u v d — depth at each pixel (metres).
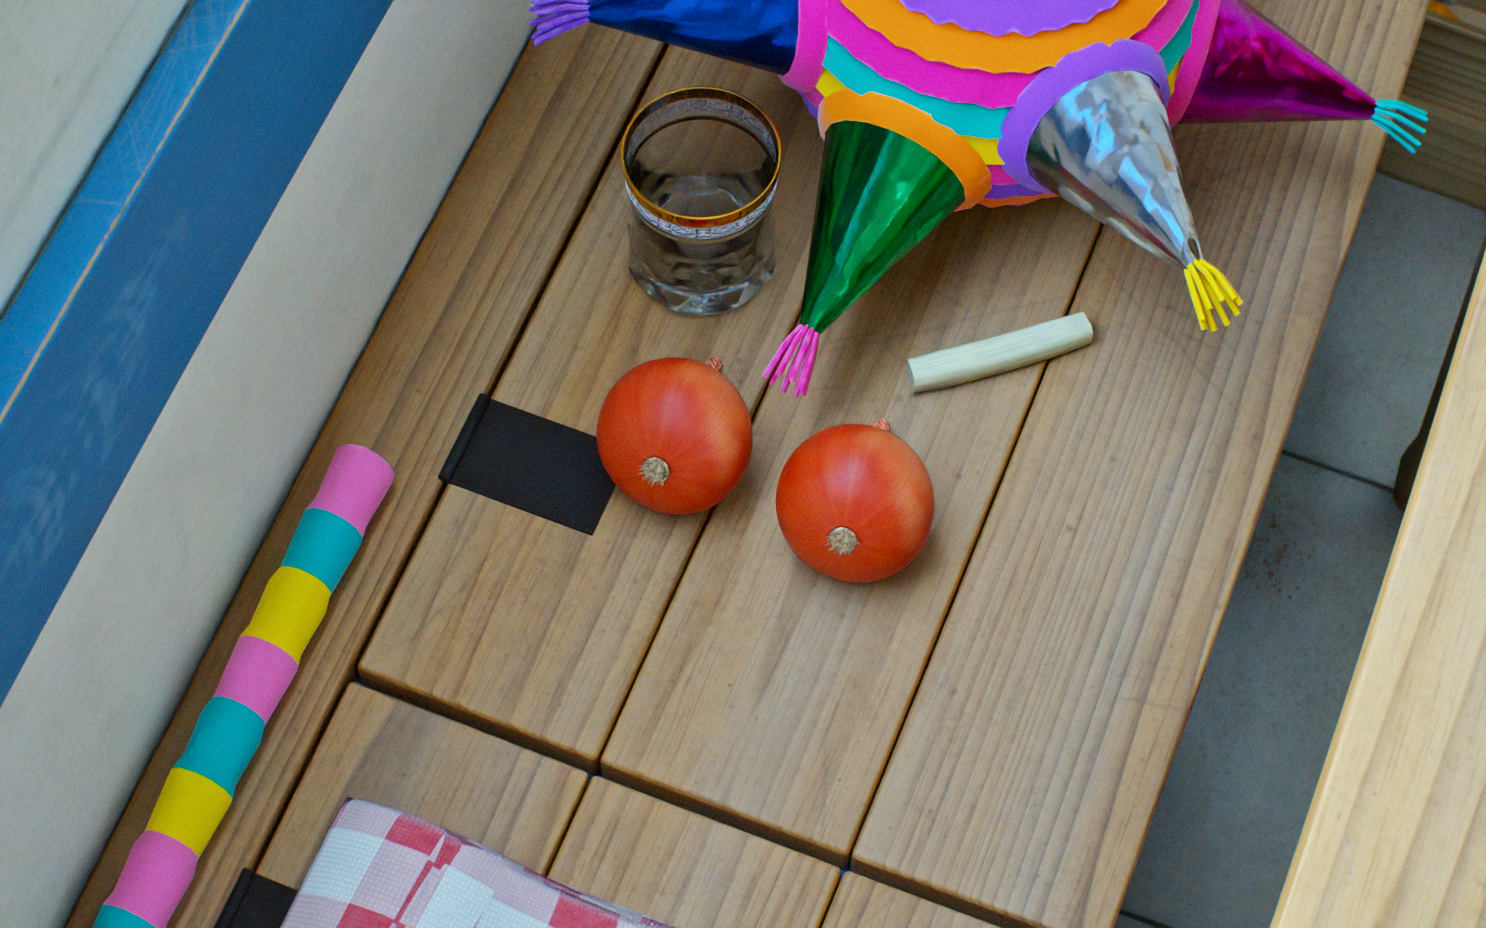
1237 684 1.873
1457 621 1.067
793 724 1.362
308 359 1.389
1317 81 1.433
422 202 1.477
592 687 1.370
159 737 1.363
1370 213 2.047
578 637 1.383
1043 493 1.420
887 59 1.367
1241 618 1.896
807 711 1.365
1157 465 1.427
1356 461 1.952
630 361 1.455
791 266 1.482
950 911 1.318
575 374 1.451
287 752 1.354
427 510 1.417
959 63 1.353
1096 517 1.414
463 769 1.350
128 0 1.055
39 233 1.050
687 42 1.403
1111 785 1.347
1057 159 1.360
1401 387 1.979
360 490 1.389
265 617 1.356
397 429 1.436
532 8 1.403
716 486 1.375
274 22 1.135
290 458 1.413
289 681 1.356
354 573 1.398
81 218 1.055
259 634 1.350
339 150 1.331
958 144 1.379
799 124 1.523
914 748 1.356
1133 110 1.351
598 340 1.461
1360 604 1.901
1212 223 1.495
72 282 1.042
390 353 1.457
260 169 1.176
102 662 1.258
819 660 1.377
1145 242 1.340
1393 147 2.028
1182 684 1.371
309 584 1.364
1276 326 1.466
